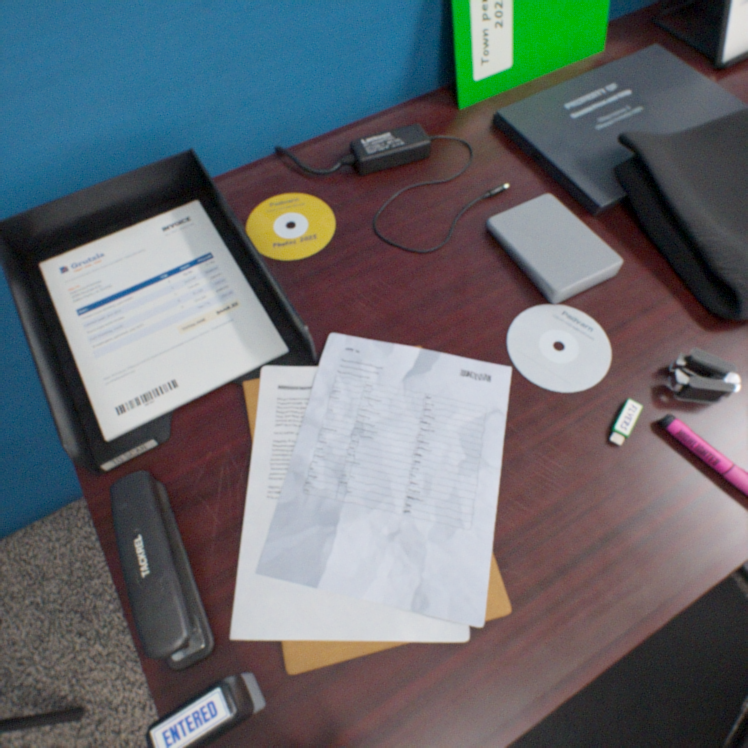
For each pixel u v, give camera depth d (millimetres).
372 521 516
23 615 1165
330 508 523
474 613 474
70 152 647
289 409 576
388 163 747
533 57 830
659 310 638
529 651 468
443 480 535
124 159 689
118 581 499
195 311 633
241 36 646
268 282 625
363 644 468
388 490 531
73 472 1184
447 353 613
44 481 1153
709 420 570
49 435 1041
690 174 704
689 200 662
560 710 715
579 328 626
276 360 606
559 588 492
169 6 582
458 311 641
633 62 835
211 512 529
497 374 599
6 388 888
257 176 754
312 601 485
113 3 553
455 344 619
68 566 1212
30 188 655
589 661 464
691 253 645
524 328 626
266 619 479
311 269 673
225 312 632
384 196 733
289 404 578
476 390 588
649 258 677
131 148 682
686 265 646
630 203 722
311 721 445
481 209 720
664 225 666
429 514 520
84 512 1271
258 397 580
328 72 745
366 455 548
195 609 478
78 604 1174
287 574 496
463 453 550
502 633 475
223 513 528
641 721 709
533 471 545
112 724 1068
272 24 654
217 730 372
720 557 504
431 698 452
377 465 543
